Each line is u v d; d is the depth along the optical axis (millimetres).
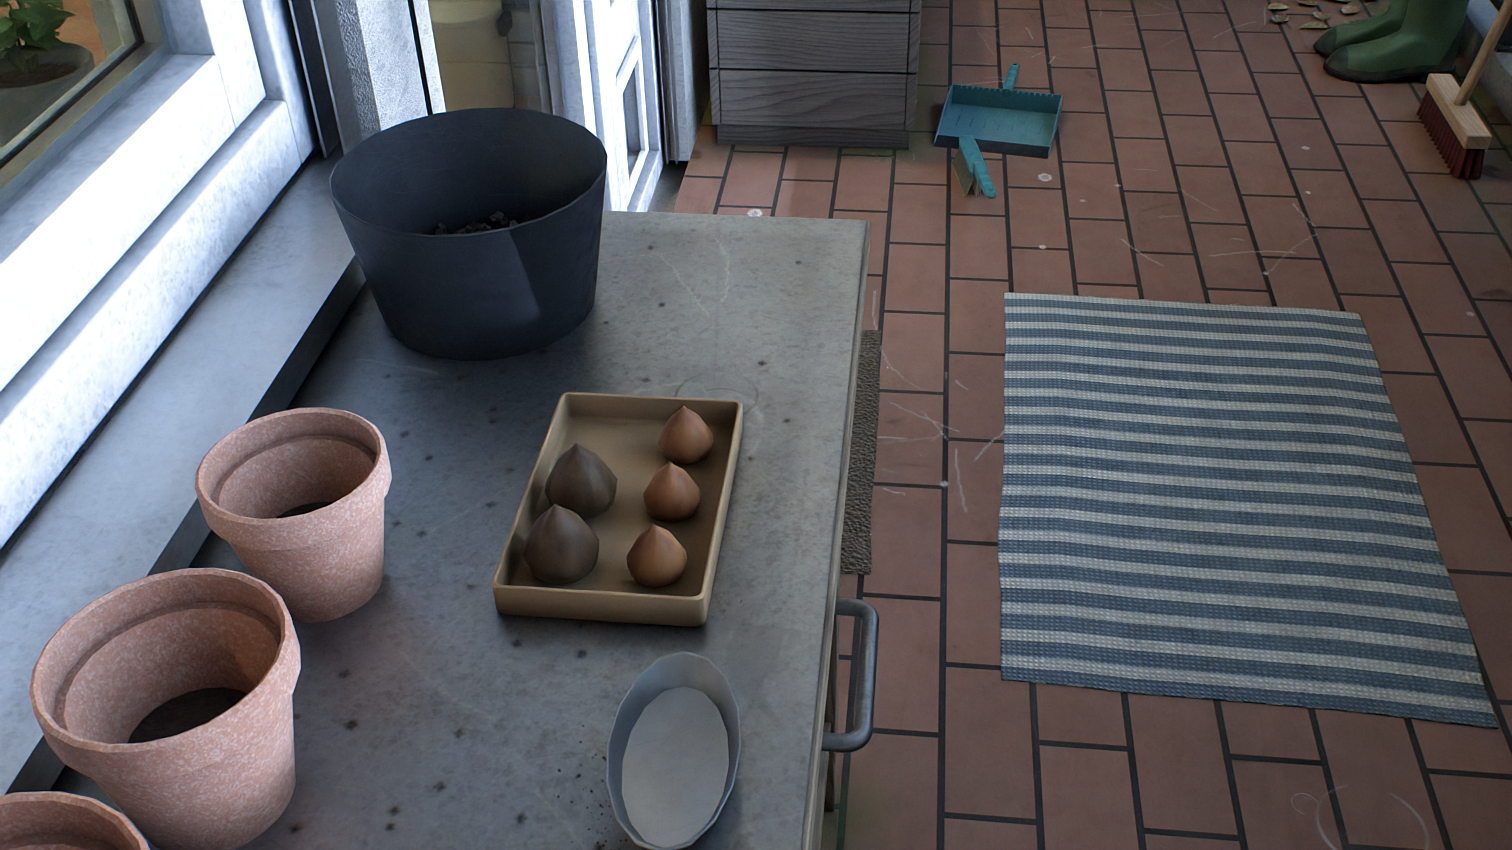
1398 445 2203
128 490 904
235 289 1088
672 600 847
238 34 1138
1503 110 3105
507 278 1039
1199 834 1650
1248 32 3490
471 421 1030
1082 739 1764
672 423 963
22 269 877
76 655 728
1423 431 2233
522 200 1199
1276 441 2212
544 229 1026
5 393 869
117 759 659
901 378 2377
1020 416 2282
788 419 1023
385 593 891
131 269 982
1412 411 2274
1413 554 2008
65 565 849
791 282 1170
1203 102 3185
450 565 910
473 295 1043
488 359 1090
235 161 1113
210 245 1079
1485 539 2034
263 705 688
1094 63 3365
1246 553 2015
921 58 3411
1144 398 2309
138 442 941
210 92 1098
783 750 785
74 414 914
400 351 1103
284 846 743
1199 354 2403
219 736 671
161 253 1010
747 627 860
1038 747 1755
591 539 881
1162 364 2383
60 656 716
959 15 3617
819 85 2955
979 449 2222
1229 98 3198
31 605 822
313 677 836
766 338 1106
